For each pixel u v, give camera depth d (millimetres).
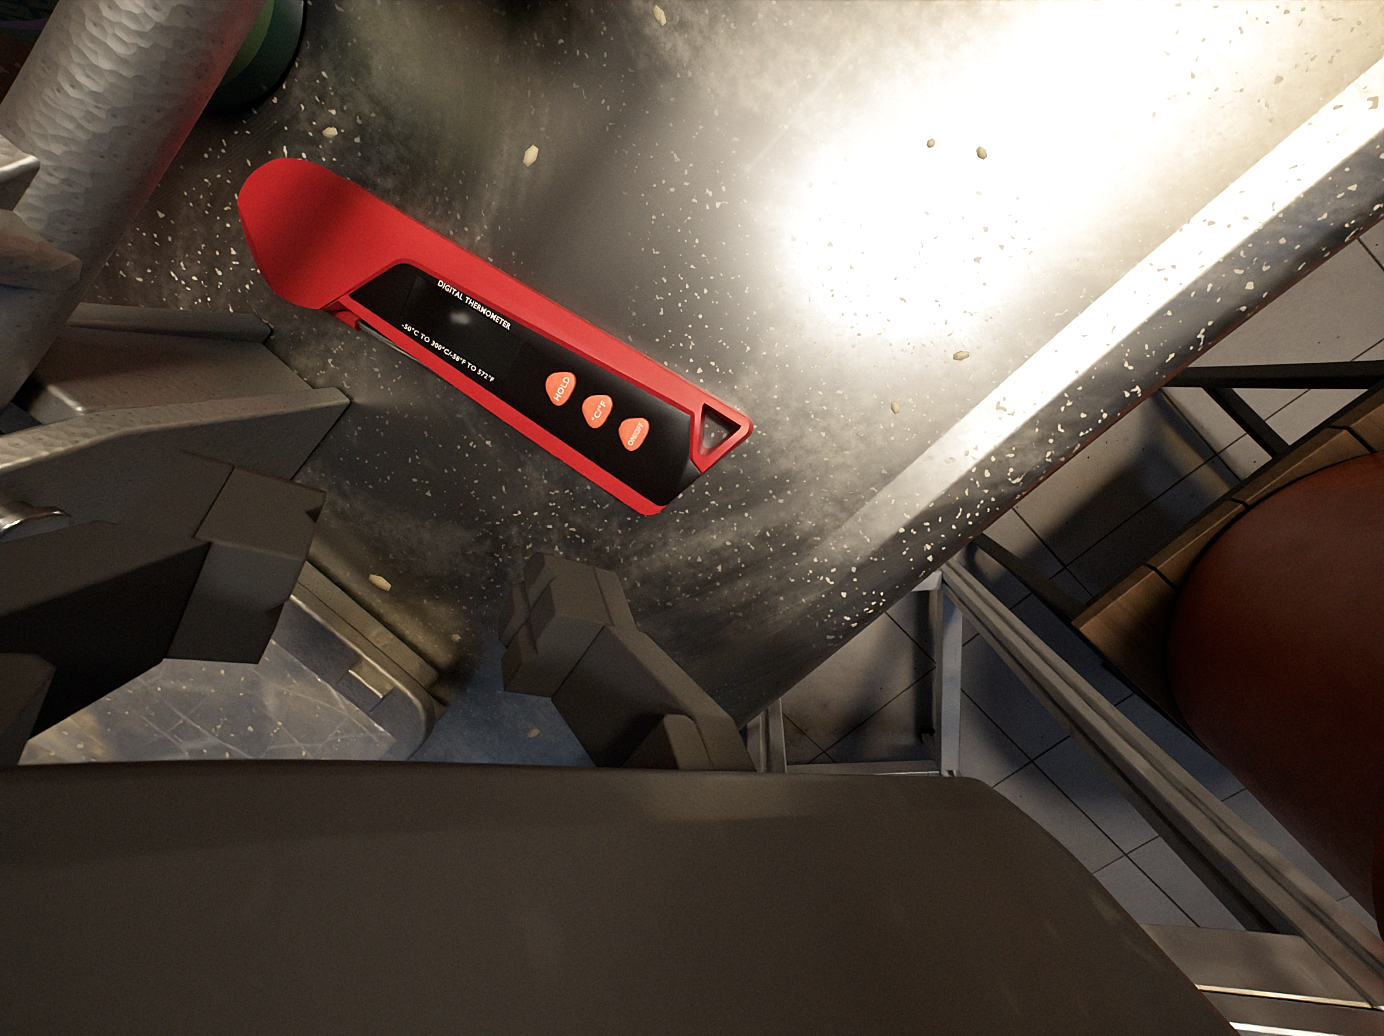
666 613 208
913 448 187
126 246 188
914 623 1159
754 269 176
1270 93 156
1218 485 1045
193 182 182
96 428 129
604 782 51
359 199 163
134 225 186
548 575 88
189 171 181
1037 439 181
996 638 779
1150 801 487
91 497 139
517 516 203
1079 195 164
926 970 55
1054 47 156
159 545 53
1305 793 506
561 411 175
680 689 81
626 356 169
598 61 164
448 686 224
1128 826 1246
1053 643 1148
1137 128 160
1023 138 162
